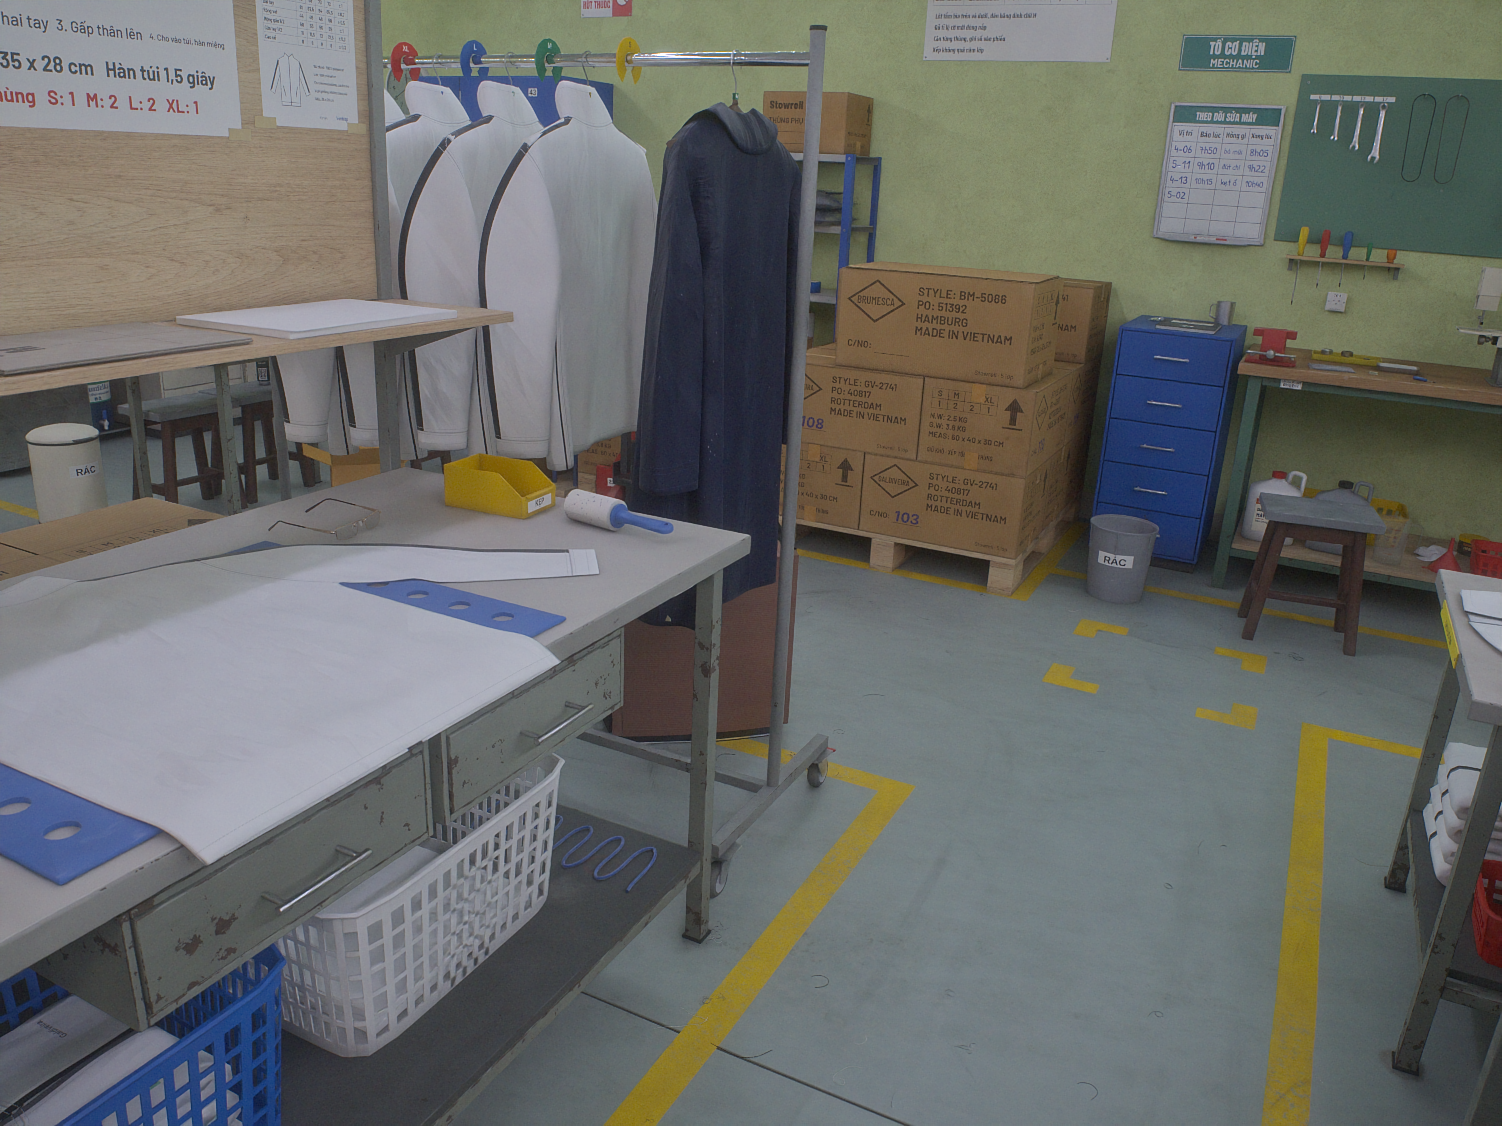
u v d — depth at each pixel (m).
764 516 2.439
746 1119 1.733
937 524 4.097
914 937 2.181
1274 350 3.887
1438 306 4.229
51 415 4.976
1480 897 1.863
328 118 1.939
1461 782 2.062
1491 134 3.994
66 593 1.492
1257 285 4.500
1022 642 3.640
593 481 4.844
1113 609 3.969
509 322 2.156
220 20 1.717
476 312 1.997
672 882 1.989
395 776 1.274
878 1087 1.808
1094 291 4.404
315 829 1.175
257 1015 1.416
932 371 3.969
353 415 2.361
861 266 4.017
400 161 2.288
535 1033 1.660
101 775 1.068
